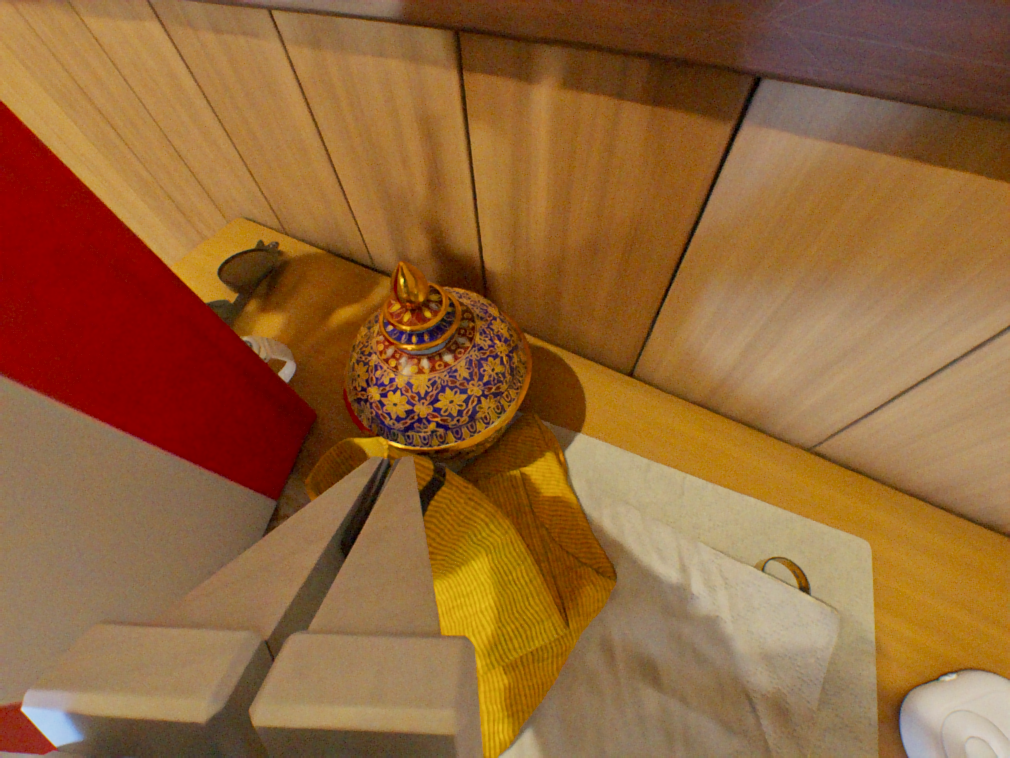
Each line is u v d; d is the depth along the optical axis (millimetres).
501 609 153
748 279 155
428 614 62
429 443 155
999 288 114
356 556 75
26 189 94
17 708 101
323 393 243
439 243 241
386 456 115
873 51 87
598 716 150
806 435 204
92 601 118
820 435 199
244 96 227
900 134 101
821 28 88
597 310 215
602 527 188
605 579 165
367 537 80
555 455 207
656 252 168
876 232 120
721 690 152
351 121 200
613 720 149
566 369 244
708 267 161
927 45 82
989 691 140
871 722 146
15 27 305
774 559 175
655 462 208
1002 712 137
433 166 195
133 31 232
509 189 183
